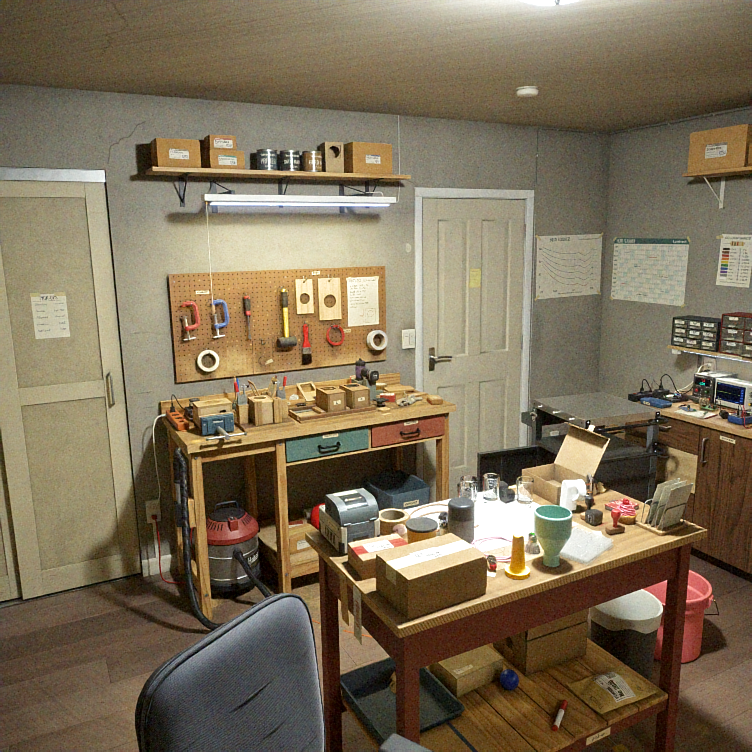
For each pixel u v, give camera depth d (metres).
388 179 3.726
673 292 4.281
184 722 1.163
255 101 3.390
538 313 4.560
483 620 1.752
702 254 4.071
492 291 4.356
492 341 4.425
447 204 4.082
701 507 3.566
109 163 3.176
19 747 2.383
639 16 2.157
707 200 4.004
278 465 3.188
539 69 2.827
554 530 1.799
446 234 4.119
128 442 3.454
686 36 2.385
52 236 3.139
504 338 4.474
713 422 3.451
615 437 3.710
